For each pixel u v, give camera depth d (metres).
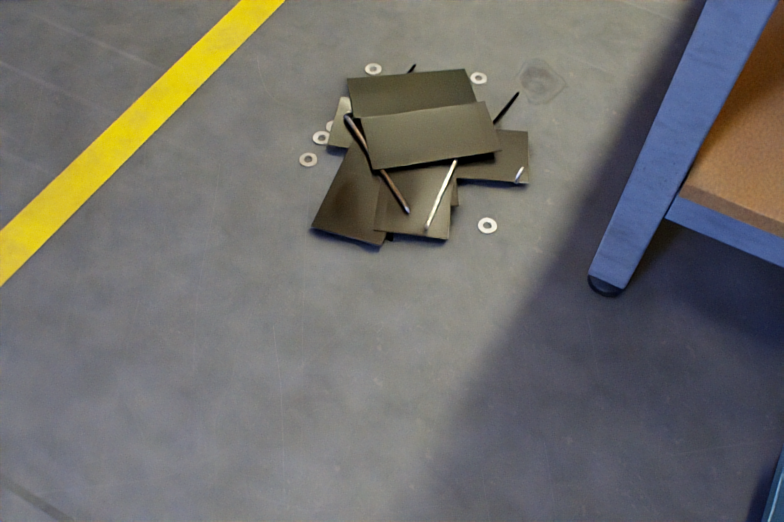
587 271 0.809
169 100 0.927
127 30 0.994
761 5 0.476
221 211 0.840
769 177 0.627
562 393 0.733
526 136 0.897
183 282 0.789
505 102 0.941
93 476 0.679
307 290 0.788
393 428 0.710
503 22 1.021
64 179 0.857
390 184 0.840
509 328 0.770
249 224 0.831
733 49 0.508
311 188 0.860
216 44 0.982
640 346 0.763
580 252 0.822
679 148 0.594
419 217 0.824
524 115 0.930
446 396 0.728
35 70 0.950
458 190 0.864
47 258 0.801
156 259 0.804
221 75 0.954
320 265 0.805
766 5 0.474
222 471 0.684
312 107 0.928
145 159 0.877
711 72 0.529
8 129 0.897
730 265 0.818
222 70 0.958
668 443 0.709
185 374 0.734
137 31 0.993
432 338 0.762
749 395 0.737
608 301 0.790
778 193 0.618
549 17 1.029
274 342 0.755
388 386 0.732
